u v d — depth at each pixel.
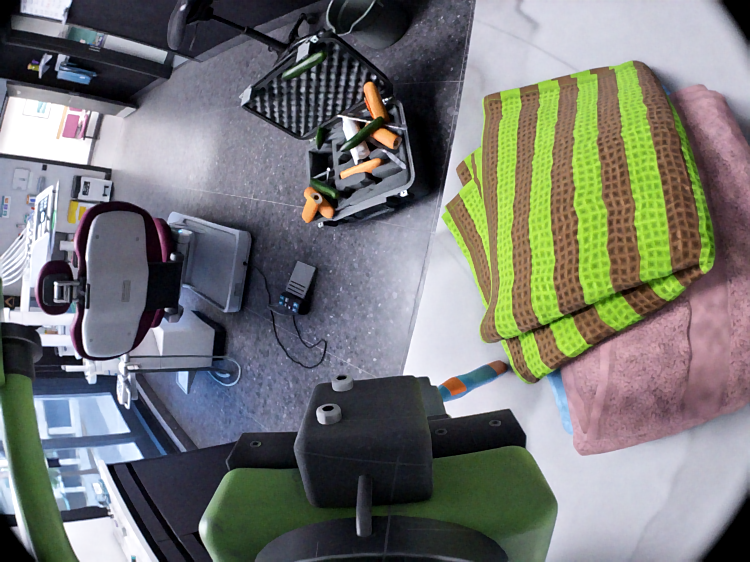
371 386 0.109
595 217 0.185
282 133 2.064
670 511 0.187
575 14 0.257
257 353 2.089
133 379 1.763
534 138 0.254
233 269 2.094
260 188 2.153
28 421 0.133
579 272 0.186
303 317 1.861
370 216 1.565
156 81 3.632
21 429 0.126
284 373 1.935
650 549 0.189
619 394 0.182
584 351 0.212
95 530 1.386
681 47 0.198
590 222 0.187
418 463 0.082
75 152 6.205
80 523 1.371
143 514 1.211
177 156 3.037
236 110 2.430
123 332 1.404
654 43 0.214
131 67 3.153
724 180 0.148
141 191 3.652
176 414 2.835
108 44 2.940
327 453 0.083
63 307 1.132
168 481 1.493
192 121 2.910
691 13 0.184
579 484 0.243
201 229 2.422
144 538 1.082
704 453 0.180
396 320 1.526
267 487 0.096
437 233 0.343
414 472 0.083
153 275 1.503
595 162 0.191
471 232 0.310
